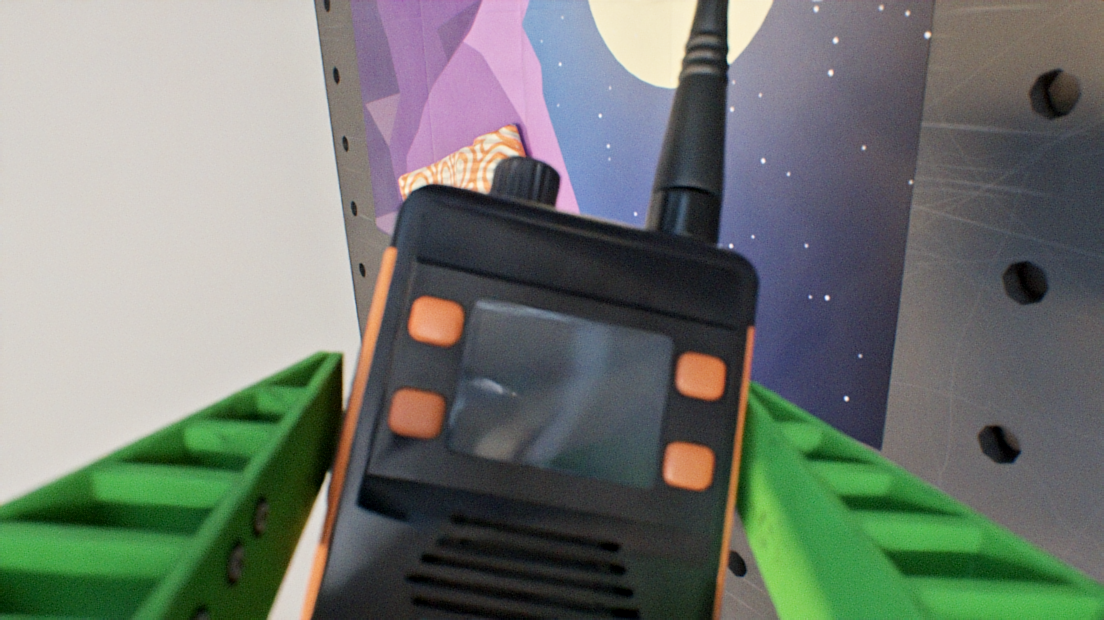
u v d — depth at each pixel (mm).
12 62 491
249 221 602
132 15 523
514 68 395
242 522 81
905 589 76
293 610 708
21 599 73
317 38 598
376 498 108
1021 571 86
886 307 254
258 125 588
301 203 622
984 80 213
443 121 468
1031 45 201
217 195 584
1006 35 206
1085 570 221
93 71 518
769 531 110
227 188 586
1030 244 213
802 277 279
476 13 411
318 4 585
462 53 432
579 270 119
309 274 640
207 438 98
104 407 573
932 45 222
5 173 503
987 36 210
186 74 551
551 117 379
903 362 254
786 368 295
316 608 106
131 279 563
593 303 117
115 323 564
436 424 110
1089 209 199
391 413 109
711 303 122
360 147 583
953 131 223
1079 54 193
